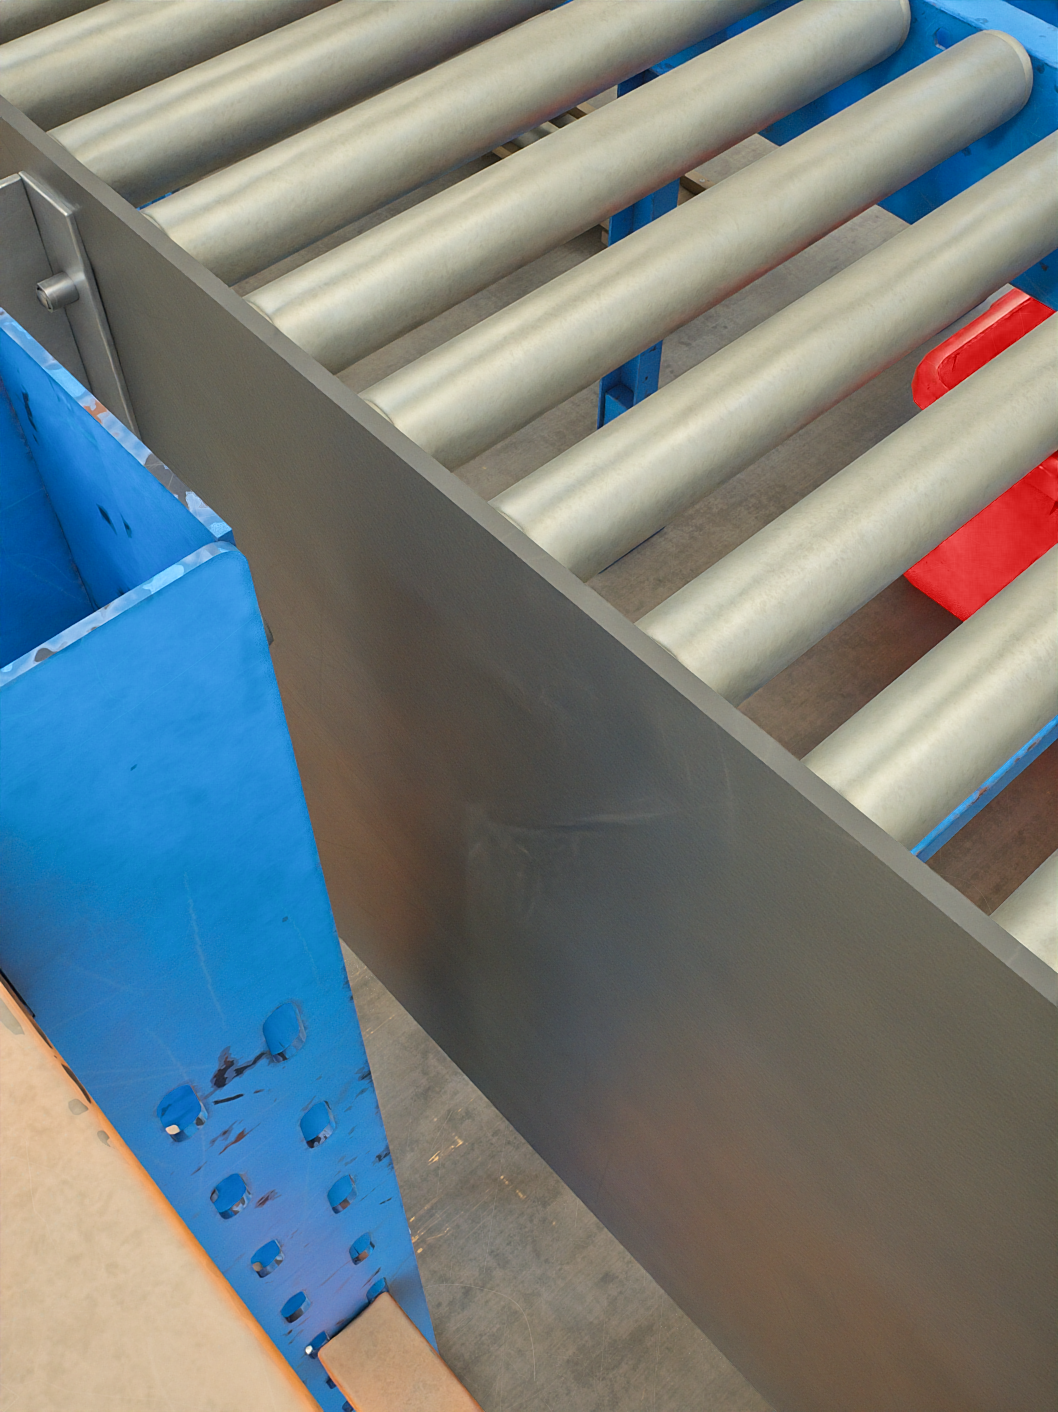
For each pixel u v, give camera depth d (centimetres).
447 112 72.8
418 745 39.3
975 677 51.3
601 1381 106.5
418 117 72.0
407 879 48.0
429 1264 111.3
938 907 23.7
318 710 44.8
